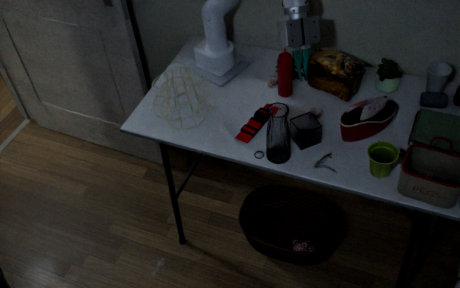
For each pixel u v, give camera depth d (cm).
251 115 189.2
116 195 269.0
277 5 201.4
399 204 158.6
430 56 190.4
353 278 226.0
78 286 234.9
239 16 212.3
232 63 206.1
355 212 249.2
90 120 280.5
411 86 192.4
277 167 171.4
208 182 269.7
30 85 282.4
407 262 188.7
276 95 195.4
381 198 160.1
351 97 189.0
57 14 232.9
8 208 269.3
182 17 224.9
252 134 181.3
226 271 233.6
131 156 287.0
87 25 229.2
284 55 182.9
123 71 239.3
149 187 270.8
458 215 152.9
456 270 224.4
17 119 316.2
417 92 190.0
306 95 194.0
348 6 189.6
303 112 188.0
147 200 265.1
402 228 241.0
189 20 224.5
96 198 268.8
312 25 166.1
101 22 222.8
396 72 186.8
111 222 257.6
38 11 237.2
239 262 236.2
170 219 255.8
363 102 171.6
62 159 290.0
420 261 228.8
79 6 221.9
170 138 184.8
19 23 248.7
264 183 266.1
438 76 179.0
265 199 250.0
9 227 260.9
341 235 241.2
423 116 175.0
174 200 224.0
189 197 264.1
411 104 186.0
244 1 206.3
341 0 189.0
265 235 243.7
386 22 188.0
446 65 183.0
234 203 259.0
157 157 276.9
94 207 264.9
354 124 169.3
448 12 176.2
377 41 194.9
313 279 227.3
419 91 190.2
